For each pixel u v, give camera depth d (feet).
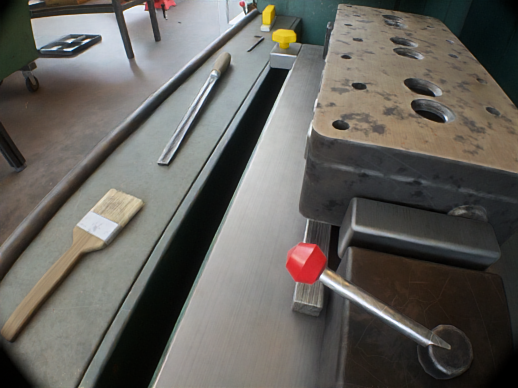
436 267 0.493
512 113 0.633
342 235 0.616
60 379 0.629
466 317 0.422
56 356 0.672
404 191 0.579
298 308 0.604
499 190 0.507
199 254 1.277
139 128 1.456
